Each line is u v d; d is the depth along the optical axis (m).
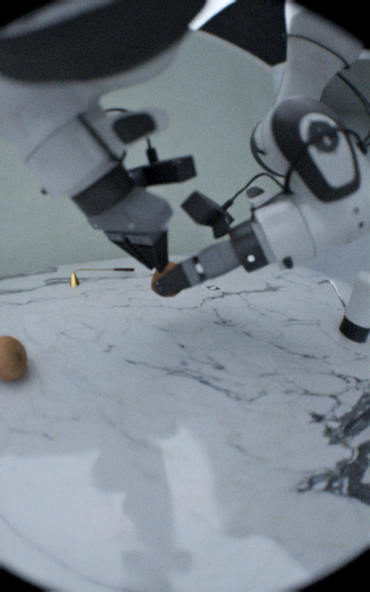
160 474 0.115
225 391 0.202
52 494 0.079
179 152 0.826
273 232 0.175
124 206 0.159
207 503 0.090
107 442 0.140
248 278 0.604
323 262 1.635
